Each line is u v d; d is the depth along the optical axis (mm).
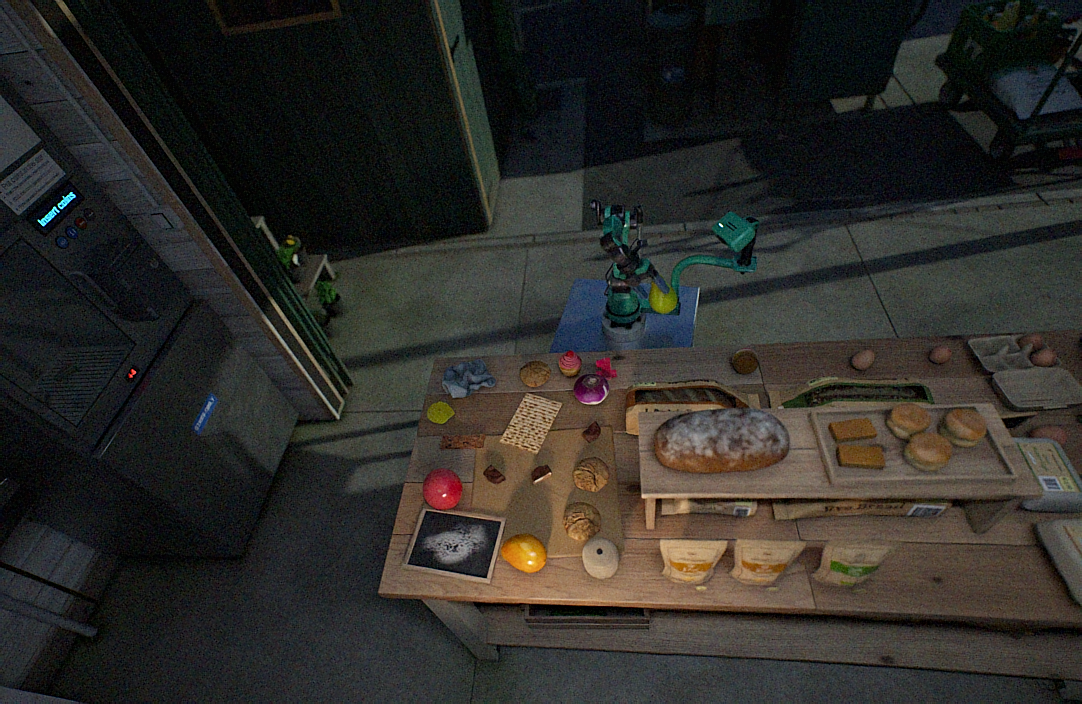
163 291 1787
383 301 3176
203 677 1997
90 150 1630
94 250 1655
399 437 2539
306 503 2395
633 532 1240
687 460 1063
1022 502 1112
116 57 1551
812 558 1143
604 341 1809
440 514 1343
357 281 3336
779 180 3296
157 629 2142
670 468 1117
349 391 2773
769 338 2550
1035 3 3074
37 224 1499
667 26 3394
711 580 1148
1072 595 1019
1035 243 2650
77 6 1460
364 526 2278
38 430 1490
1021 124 2856
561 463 1382
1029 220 2750
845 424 1087
